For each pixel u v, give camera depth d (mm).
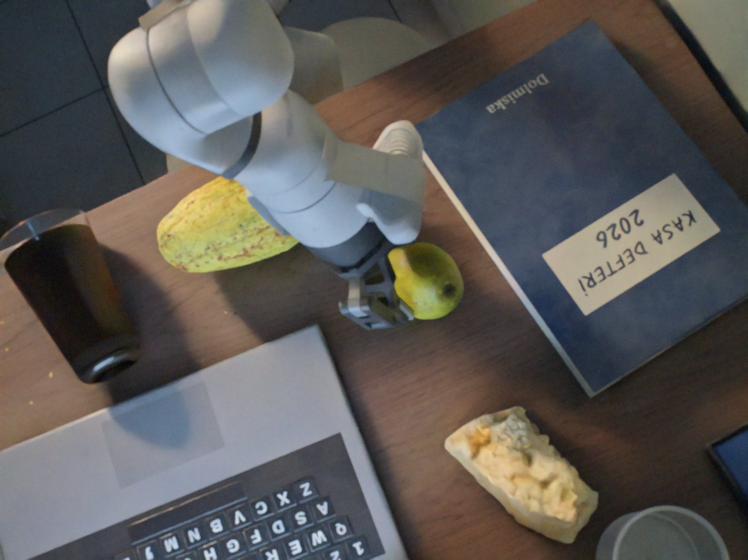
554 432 768
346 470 760
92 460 785
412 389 791
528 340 794
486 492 759
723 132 832
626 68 833
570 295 775
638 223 788
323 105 882
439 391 788
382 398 791
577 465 758
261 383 790
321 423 774
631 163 805
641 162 804
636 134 812
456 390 787
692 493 743
